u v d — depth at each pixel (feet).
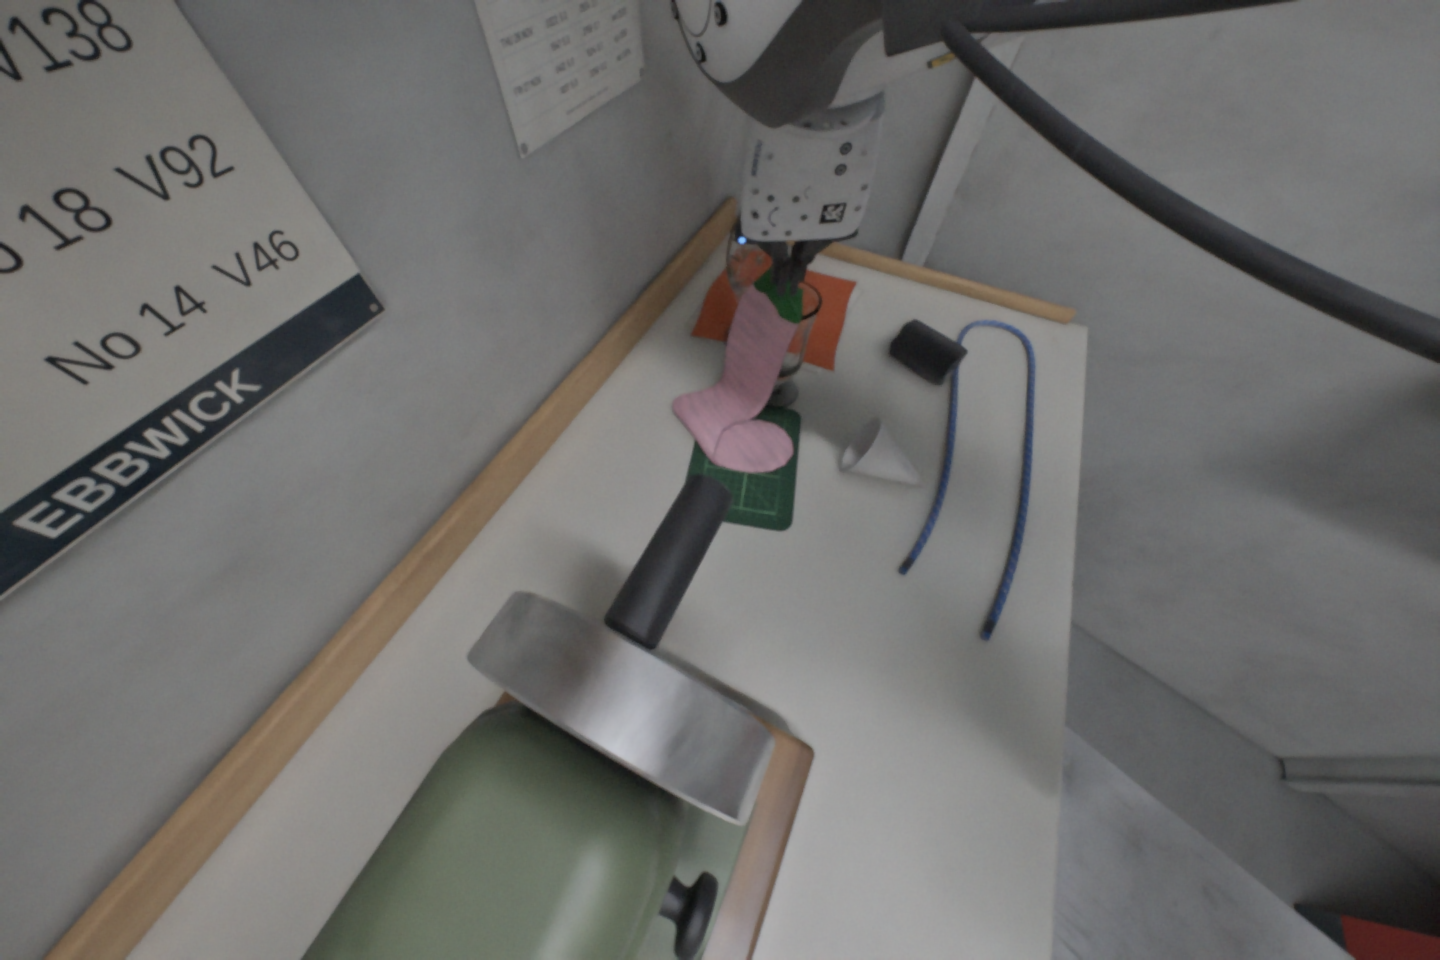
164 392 0.792
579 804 0.486
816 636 1.489
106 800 0.970
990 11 0.310
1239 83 1.695
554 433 1.857
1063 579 1.602
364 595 1.381
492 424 1.602
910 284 2.491
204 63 0.693
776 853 1.017
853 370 2.137
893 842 1.209
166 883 1.093
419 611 1.519
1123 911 1.311
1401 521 2.156
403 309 1.150
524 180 1.332
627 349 2.141
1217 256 0.226
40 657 0.796
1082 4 0.280
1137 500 2.928
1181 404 2.445
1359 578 2.405
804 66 0.474
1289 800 3.311
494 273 1.362
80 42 0.593
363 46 0.878
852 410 2.006
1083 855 1.377
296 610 1.199
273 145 0.799
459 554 1.608
